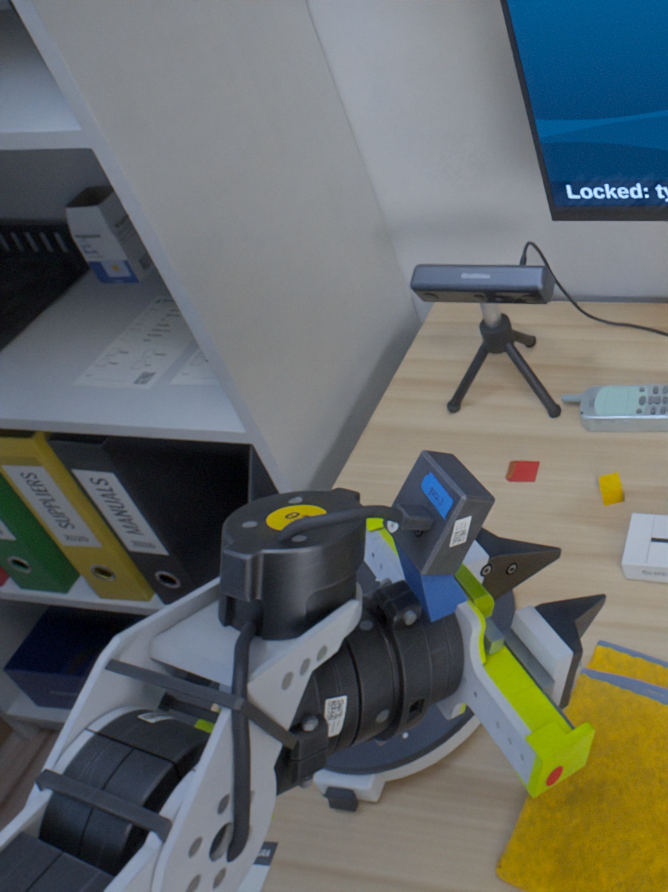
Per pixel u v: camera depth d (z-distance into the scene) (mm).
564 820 623
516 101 994
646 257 1084
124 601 1157
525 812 631
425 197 1094
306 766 374
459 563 426
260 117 889
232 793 332
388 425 974
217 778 324
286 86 932
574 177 844
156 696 376
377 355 1100
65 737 338
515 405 974
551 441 925
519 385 999
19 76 831
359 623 425
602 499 856
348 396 1034
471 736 687
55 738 1464
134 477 1009
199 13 808
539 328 1076
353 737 408
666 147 807
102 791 320
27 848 311
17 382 1008
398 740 657
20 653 1399
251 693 338
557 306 1106
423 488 430
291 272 933
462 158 1051
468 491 421
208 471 1128
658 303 1087
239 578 369
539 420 951
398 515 405
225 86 840
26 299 1140
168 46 770
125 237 1122
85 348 1044
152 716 355
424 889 606
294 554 376
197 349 1015
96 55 696
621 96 786
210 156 818
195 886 318
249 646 351
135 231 1139
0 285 1175
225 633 378
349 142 1048
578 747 416
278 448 906
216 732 325
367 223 1084
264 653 366
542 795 639
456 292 904
